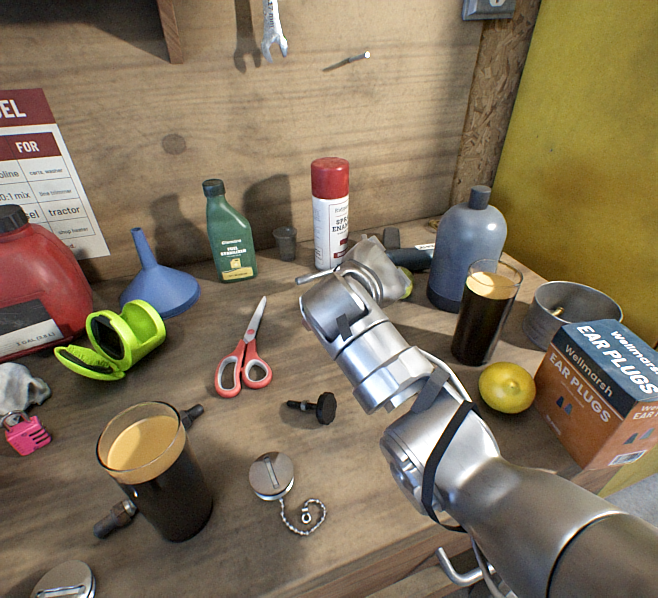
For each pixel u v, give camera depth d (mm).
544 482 195
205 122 612
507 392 407
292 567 333
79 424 458
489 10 641
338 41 610
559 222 766
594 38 626
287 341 562
